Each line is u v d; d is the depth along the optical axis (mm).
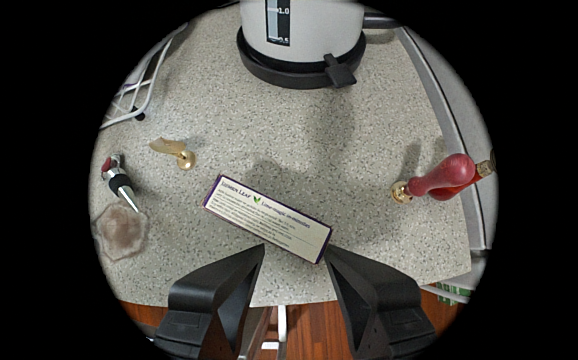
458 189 151
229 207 115
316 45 171
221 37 245
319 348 928
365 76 226
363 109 214
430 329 52
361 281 74
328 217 185
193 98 218
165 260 175
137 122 212
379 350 56
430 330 51
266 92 219
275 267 174
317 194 190
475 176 129
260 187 192
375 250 178
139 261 174
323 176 195
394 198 185
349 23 158
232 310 93
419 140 205
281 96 218
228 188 117
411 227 183
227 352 71
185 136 206
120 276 169
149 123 211
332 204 188
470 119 194
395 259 176
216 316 64
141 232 181
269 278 172
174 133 207
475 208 204
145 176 195
